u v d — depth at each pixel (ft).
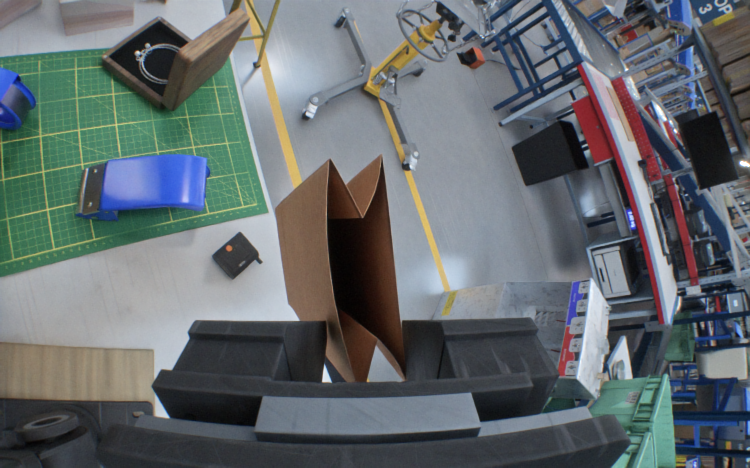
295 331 0.298
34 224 0.924
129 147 1.200
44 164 0.971
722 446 6.964
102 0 1.022
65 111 1.040
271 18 3.992
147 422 0.180
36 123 0.960
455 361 0.243
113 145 1.158
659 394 3.720
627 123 7.977
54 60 1.016
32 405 0.763
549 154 8.301
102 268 1.073
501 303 5.073
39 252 0.924
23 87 0.805
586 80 6.749
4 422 0.691
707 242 7.639
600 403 4.298
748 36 4.058
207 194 1.384
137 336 1.106
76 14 0.995
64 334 0.937
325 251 0.471
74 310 0.978
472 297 5.544
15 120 0.825
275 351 0.244
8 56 0.888
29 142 0.938
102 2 1.031
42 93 0.980
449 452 0.165
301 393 0.198
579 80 7.039
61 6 0.912
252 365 0.230
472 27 4.410
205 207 1.369
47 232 0.953
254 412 0.201
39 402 0.780
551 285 4.759
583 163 8.593
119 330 1.069
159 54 1.315
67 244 0.996
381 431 0.177
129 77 1.173
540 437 0.170
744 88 4.749
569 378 3.580
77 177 1.051
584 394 3.790
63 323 0.943
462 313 5.465
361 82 5.751
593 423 0.175
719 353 10.989
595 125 6.988
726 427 7.316
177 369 0.217
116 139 1.169
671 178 7.619
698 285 7.576
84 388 0.909
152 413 1.011
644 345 9.152
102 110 1.141
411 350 0.444
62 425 0.581
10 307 0.829
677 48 6.539
